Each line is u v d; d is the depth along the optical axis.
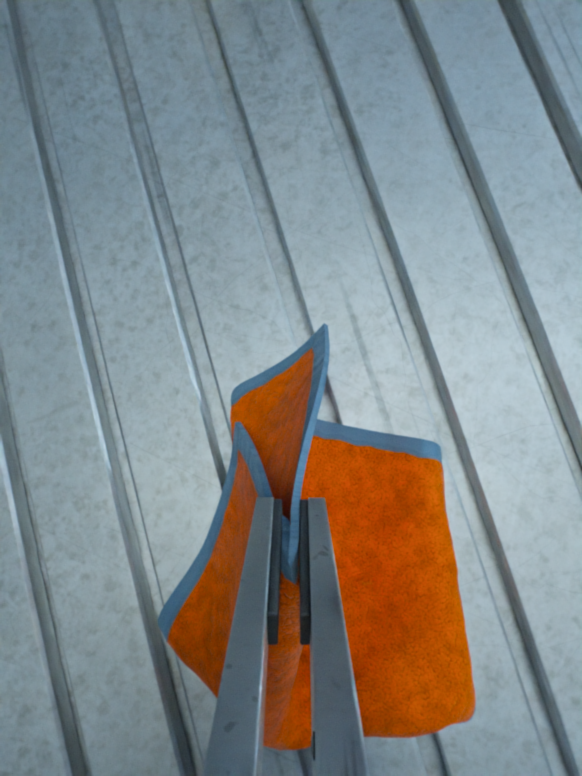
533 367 0.209
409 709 0.175
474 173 0.226
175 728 0.202
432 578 0.184
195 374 0.222
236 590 0.168
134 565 0.211
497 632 0.195
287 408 0.180
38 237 0.234
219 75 0.251
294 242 0.223
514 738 0.189
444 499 0.194
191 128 0.235
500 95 0.225
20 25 0.266
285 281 0.234
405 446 0.198
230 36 0.240
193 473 0.213
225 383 0.217
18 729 0.204
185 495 0.212
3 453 0.222
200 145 0.234
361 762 0.068
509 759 0.188
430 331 0.213
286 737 0.178
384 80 0.231
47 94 0.244
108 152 0.237
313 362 0.182
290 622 0.126
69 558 0.212
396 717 0.175
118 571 0.210
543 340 0.210
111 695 0.203
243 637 0.085
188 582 0.199
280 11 0.240
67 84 0.244
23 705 0.205
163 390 0.219
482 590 0.197
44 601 0.219
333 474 0.206
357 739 0.071
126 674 0.204
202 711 0.199
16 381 0.225
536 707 0.200
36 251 0.233
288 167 0.228
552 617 0.194
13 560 0.214
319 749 0.069
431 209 0.220
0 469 0.220
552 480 0.201
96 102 0.241
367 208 0.235
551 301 0.210
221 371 0.218
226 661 0.081
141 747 0.199
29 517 0.226
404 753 0.191
